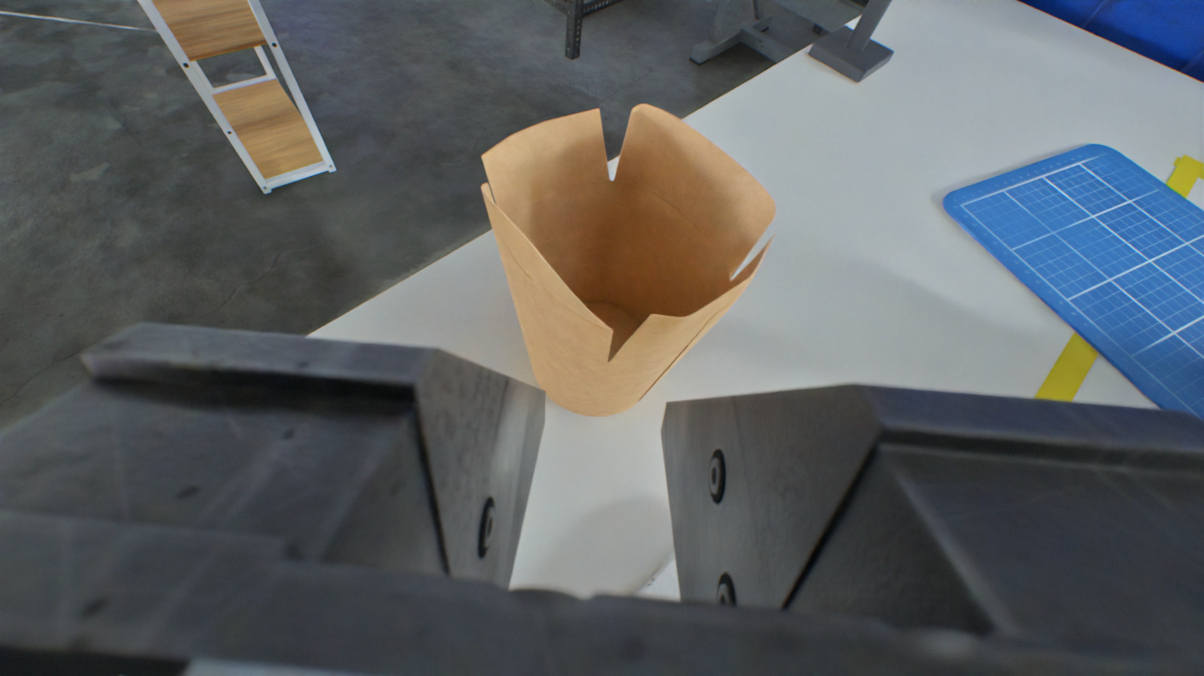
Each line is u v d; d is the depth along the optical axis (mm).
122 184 1270
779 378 281
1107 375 302
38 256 1140
